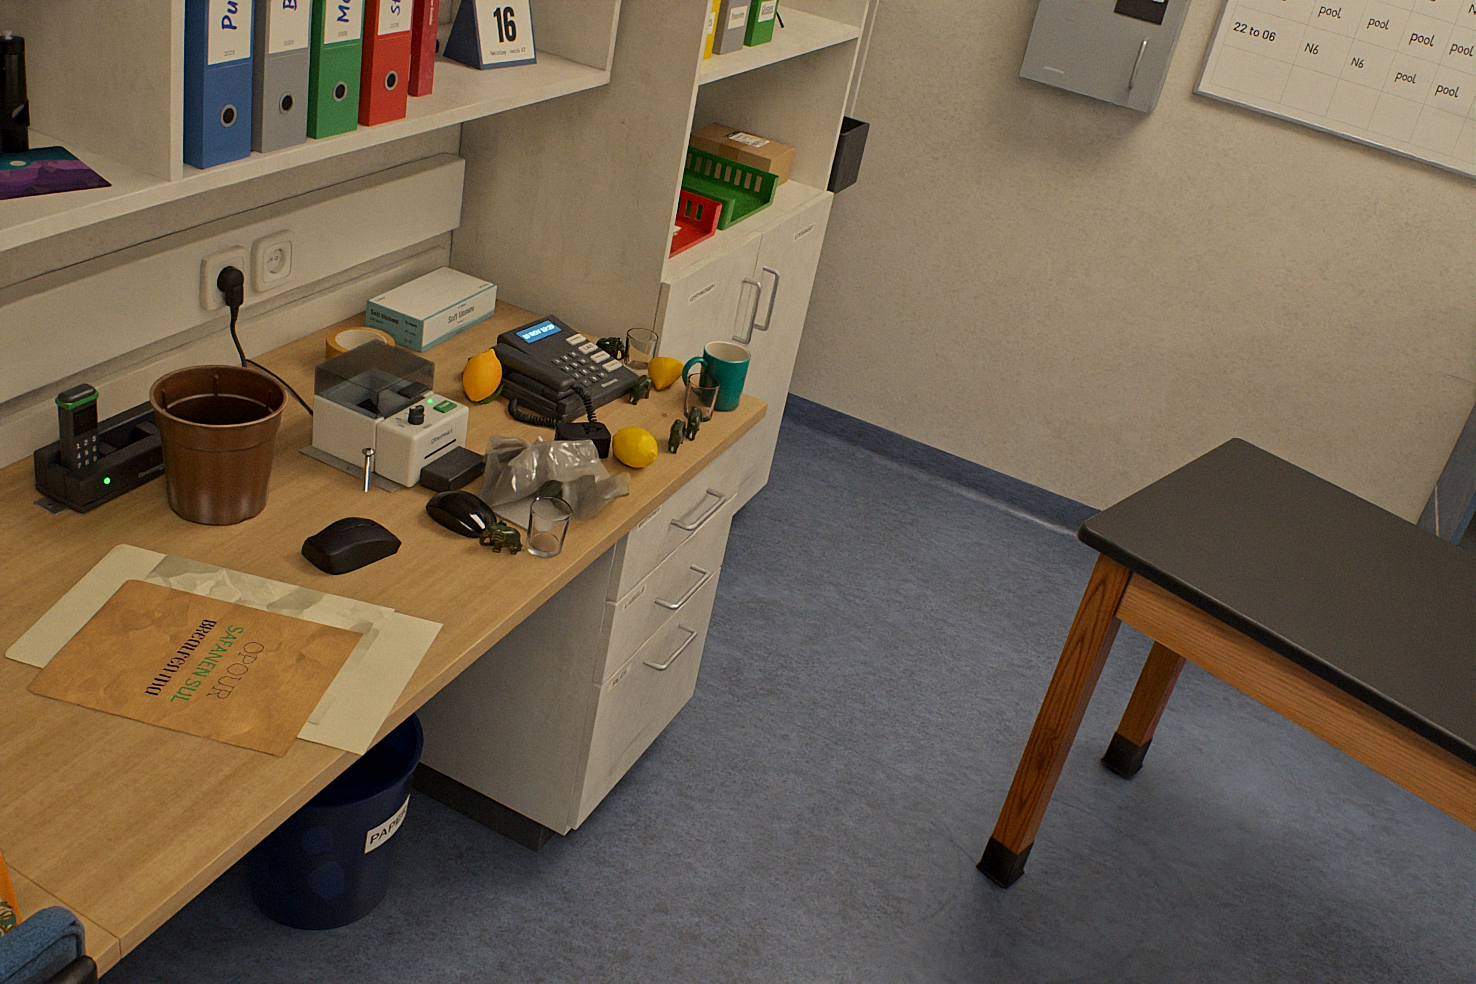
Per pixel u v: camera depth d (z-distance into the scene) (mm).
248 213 1968
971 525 3600
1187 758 2889
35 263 1661
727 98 3011
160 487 1737
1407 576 2164
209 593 1566
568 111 2299
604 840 2362
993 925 2362
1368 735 1913
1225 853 2643
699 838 2410
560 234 2400
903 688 2912
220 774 1329
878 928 2306
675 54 2176
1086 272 3381
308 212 2036
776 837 2449
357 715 1438
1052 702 2268
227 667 1461
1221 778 2850
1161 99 3152
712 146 2891
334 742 1396
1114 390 3465
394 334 2216
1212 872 2587
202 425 1591
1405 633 2000
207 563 1619
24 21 1414
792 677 2870
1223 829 2706
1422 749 1862
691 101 2196
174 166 1405
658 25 2169
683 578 2264
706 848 2392
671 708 2488
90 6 1365
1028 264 3436
